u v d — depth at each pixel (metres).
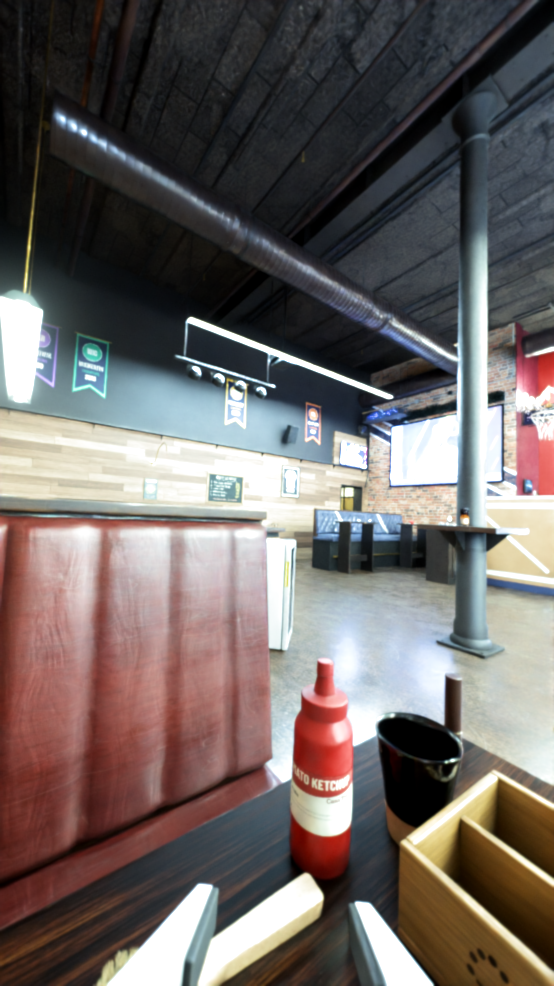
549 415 7.225
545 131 3.941
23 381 3.663
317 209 4.544
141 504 0.793
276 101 3.731
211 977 0.235
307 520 9.039
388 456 10.013
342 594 4.948
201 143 4.244
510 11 2.999
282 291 6.818
